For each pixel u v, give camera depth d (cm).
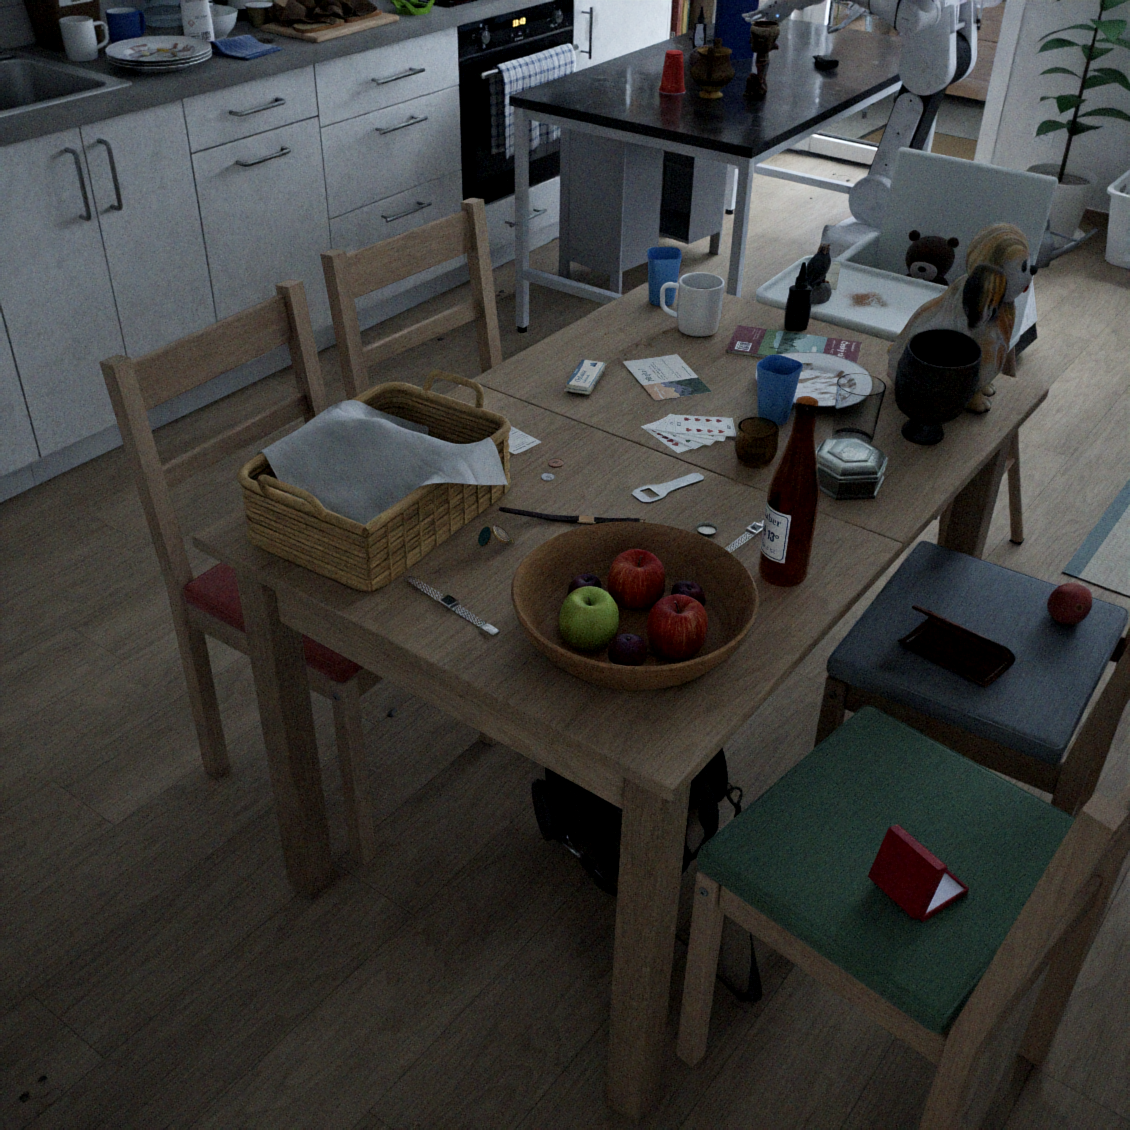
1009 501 302.0
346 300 234.6
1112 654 213.2
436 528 170.3
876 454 184.9
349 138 360.9
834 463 182.9
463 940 209.6
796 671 267.8
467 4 383.8
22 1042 192.8
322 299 375.4
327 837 212.8
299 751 197.6
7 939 208.4
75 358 313.0
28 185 286.3
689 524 178.2
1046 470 338.0
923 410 191.3
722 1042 194.6
